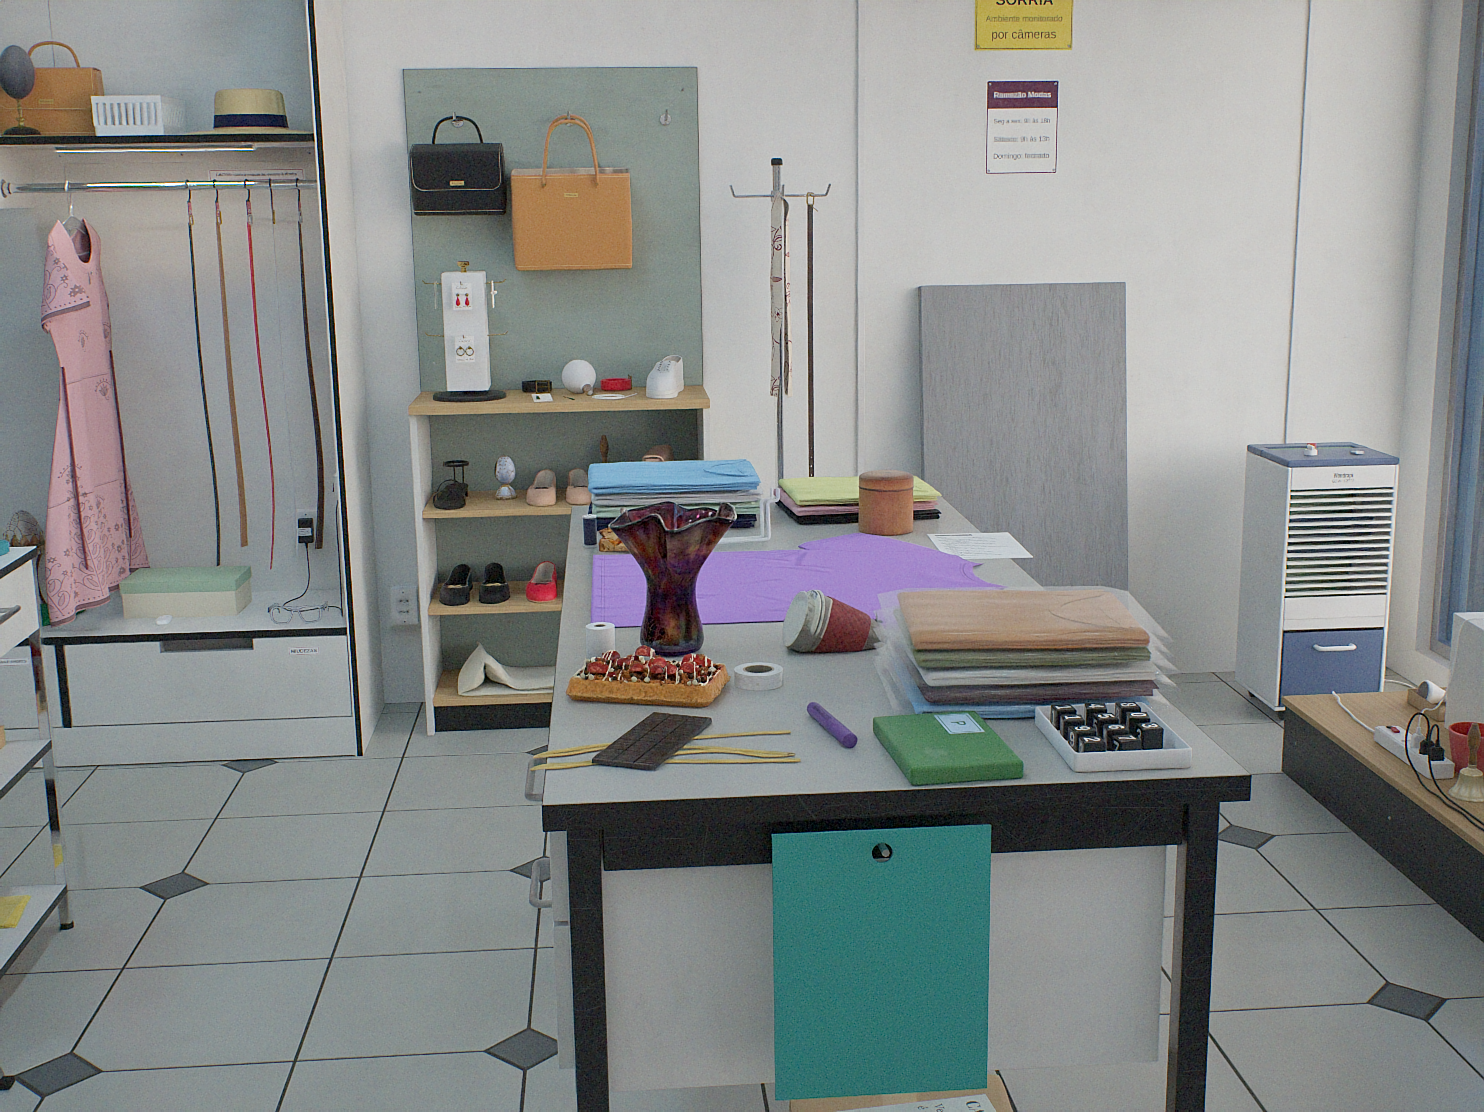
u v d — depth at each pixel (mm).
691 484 3071
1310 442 5000
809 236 4488
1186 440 4966
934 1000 1776
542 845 3838
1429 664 4887
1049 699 1963
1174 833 1818
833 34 4635
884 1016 1775
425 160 4465
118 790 4232
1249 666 4782
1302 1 4724
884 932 1756
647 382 4526
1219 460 4988
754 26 4613
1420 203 4856
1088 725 1857
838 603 2271
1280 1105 2714
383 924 3433
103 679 4362
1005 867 1833
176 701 4391
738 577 2694
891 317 4814
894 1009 1774
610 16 4575
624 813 1727
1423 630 4964
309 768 4376
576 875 1761
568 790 1756
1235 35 4728
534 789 4199
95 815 4062
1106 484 4846
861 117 4678
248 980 3195
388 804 4109
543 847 3829
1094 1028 1884
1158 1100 2733
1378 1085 2770
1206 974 1848
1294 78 4768
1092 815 1805
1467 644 3825
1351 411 4990
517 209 4509
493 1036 2971
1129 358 4899
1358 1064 2837
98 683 4364
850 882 1741
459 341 4460
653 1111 2721
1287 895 3514
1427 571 4926
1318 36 4749
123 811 4086
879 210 4747
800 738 1913
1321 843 3788
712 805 1733
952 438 4799
